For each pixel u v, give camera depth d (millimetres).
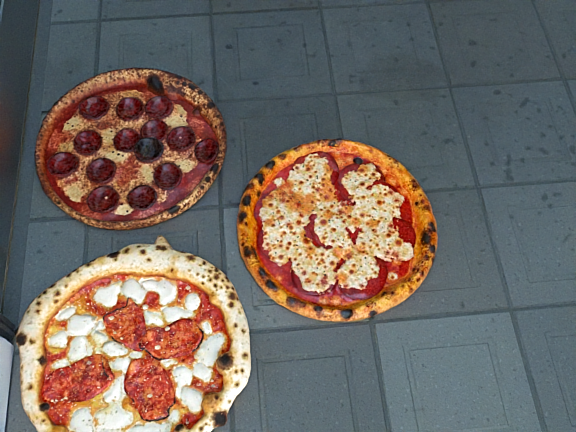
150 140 950
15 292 853
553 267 879
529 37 1081
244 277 865
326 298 845
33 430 766
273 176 934
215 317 830
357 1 1115
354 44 1067
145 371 794
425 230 883
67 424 763
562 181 951
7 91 906
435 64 1049
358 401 789
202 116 979
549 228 908
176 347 808
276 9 1104
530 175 950
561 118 1001
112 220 894
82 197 908
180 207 893
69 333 817
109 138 955
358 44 1067
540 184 947
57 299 822
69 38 1063
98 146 945
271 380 799
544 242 897
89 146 948
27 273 862
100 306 834
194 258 850
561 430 777
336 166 940
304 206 908
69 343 811
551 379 806
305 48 1063
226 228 900
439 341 828
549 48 1070
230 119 989
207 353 805
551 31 1089
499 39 1078
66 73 1027
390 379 803
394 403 789
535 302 854
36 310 811
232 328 808
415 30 1084
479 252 888
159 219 888
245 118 992
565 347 826
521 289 863
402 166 933
